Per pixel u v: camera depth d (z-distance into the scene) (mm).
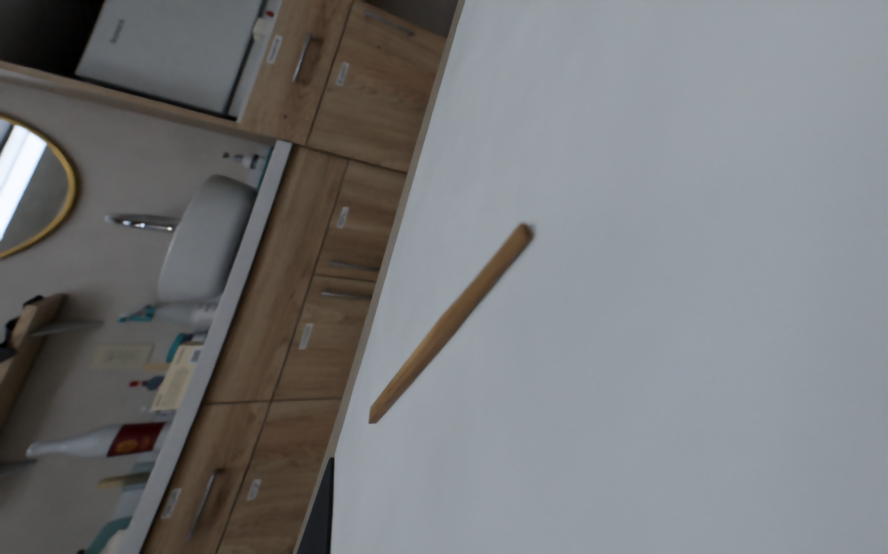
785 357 75
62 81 985
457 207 271
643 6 146
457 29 451
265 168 1242
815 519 65
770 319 79
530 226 175
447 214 287
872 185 70
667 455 90
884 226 67
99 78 1117
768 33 97
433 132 407
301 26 1202
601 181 140
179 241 1105
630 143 132
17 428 1329
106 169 1401
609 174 137
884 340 64
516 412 145
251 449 1176
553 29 213
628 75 143
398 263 382
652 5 142
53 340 1356
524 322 157
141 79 1154
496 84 272
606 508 100
